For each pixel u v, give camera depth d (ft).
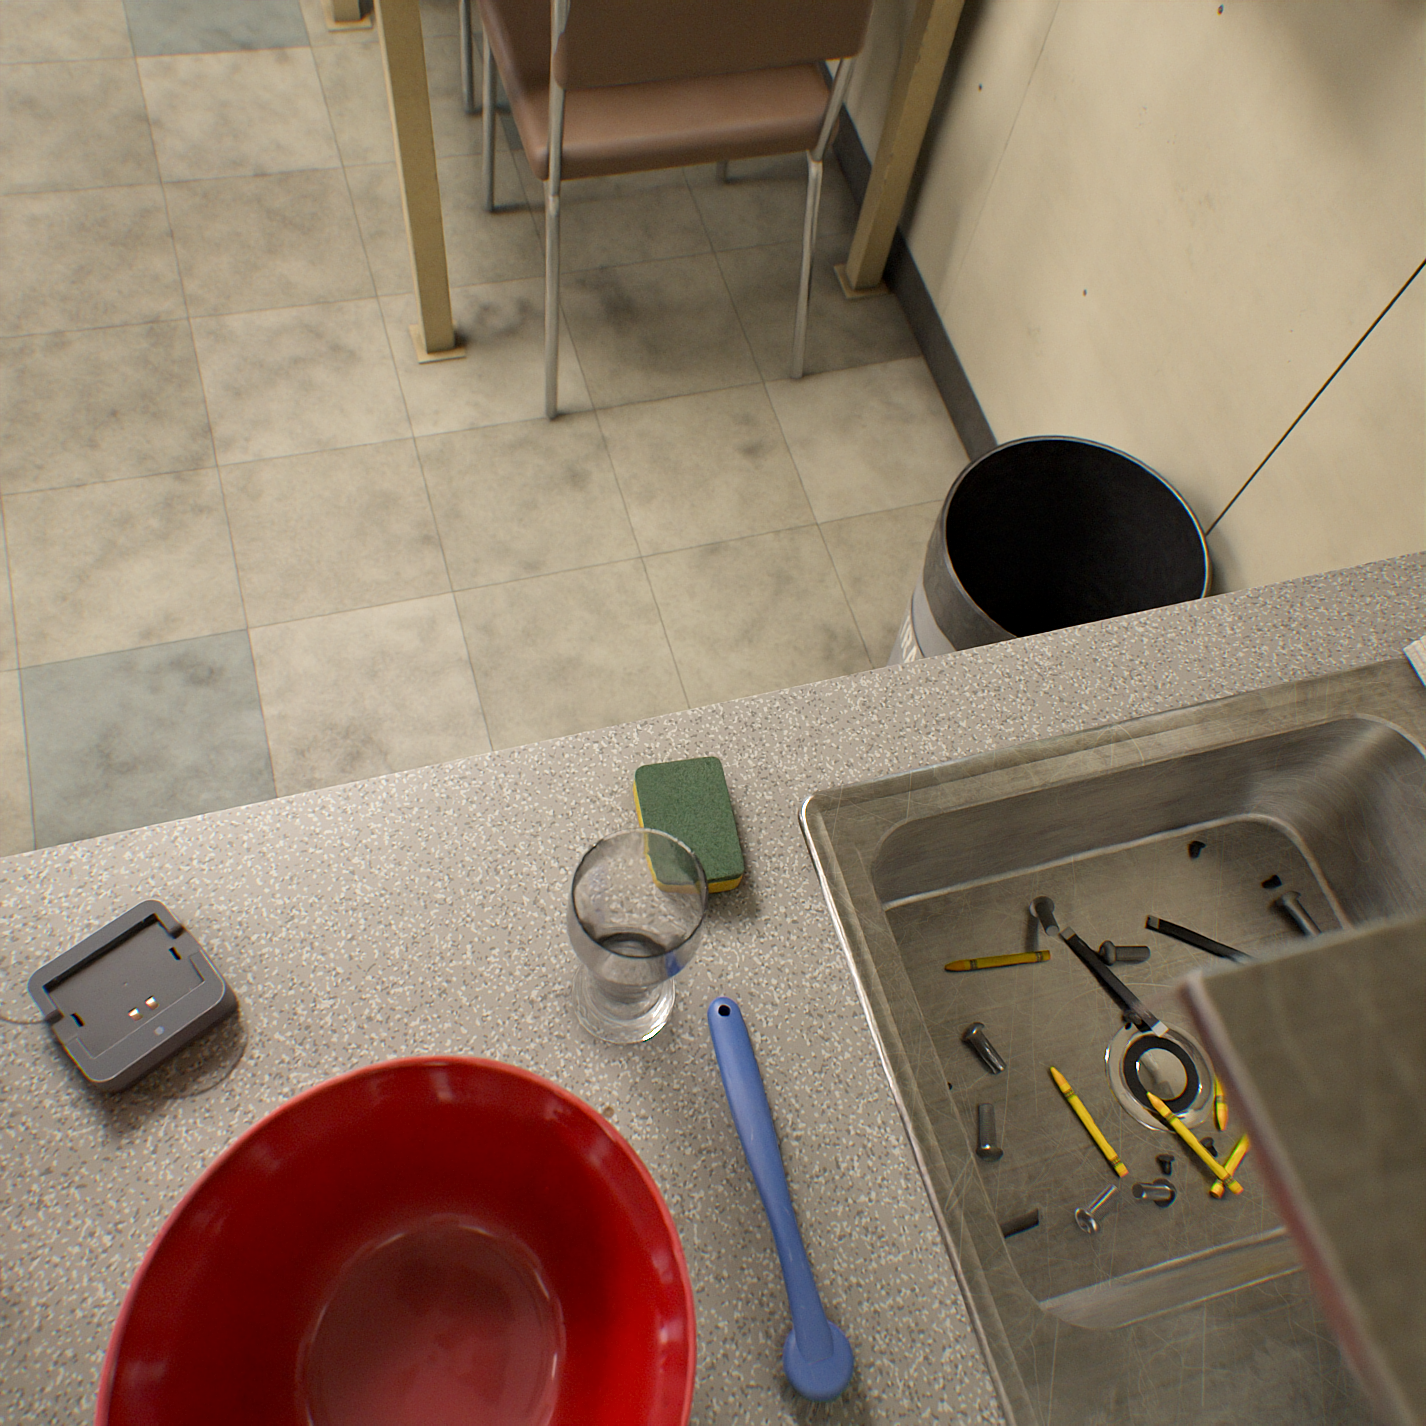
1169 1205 3.476
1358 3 4.449
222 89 8.292
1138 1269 3.438
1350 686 3.621
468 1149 2.690
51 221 7.689
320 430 7.264
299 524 6.984
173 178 7.936
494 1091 2.532
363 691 6.592
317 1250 2.676
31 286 7.471
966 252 7.224
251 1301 2.562
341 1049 2.924
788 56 5.845
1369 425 4.719
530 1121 2.581
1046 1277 3.403
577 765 3.285
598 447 7.419
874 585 7.202
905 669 3.511
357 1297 2.702
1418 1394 0.900
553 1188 2.678
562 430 7.445
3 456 6.973
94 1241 2.718
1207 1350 2.840
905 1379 2.756
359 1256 2.726
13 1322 2.647
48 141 7.945
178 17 8.511
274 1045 2.914
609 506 7.249
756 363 7.814
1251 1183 3.566
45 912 2.994
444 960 3.033
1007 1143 3.538
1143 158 5.624
